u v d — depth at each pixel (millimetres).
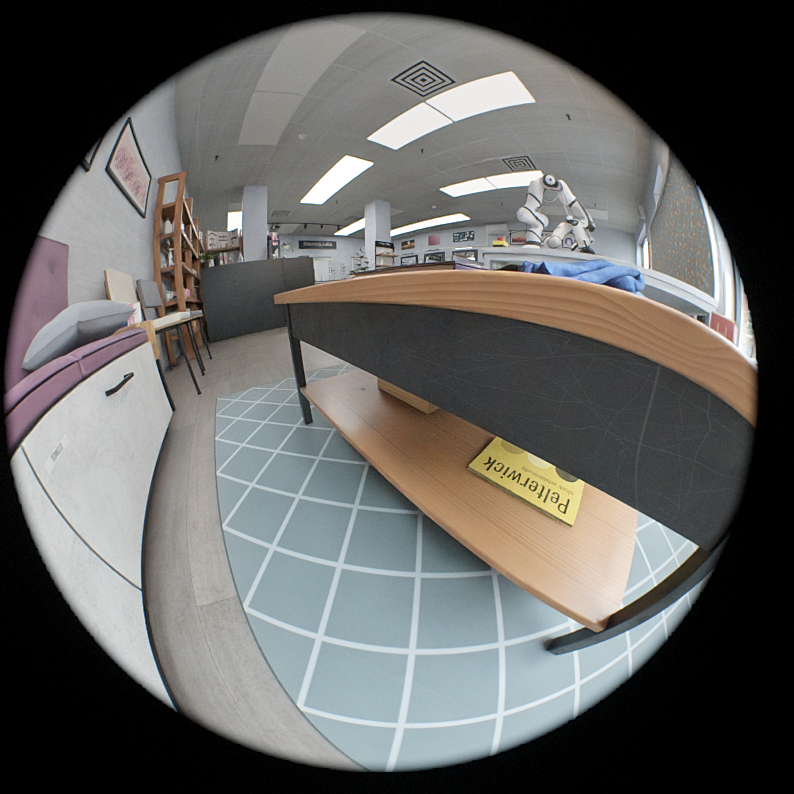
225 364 1488
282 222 5311
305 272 2986
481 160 2195
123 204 388
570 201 767
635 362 73
